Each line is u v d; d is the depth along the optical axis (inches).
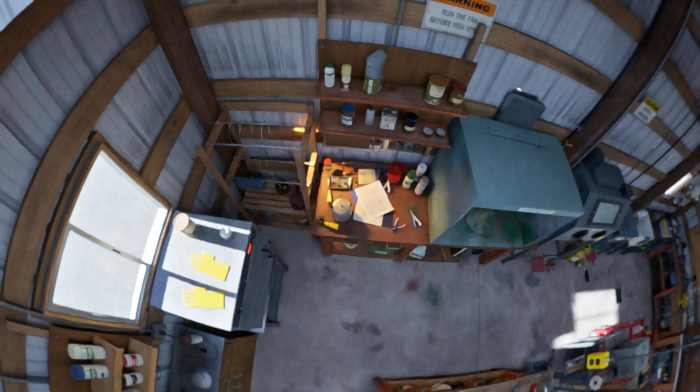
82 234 28.23
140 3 31.98
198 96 56.37
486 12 35.11
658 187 59.04
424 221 75.00
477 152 51.68
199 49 50.88
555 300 91.92
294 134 76.42
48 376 13.60
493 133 54.68
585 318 84.49
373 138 66.43
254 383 78.18
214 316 44.39
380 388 67.22
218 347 55.83
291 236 108.57
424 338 88.48
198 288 46.81
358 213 75.84
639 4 14.38
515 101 50.40
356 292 97.86
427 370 81.85
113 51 30.19
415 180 80.86
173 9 36.00
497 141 53.70
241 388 65.62
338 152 85.32
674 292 54.24
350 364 83.85
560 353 77.84
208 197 79.49
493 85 51.80
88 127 28.26
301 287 98.32
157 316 49.39
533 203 45.84
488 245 70.73
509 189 47.35
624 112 35.66
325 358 84.87
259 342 86.70
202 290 46.69
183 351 53.97
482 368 80.26
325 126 60.88
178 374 50.31
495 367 79.78
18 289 13.03
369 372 82.23
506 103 52.78
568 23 30.54
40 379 11.26
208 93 59.22
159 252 49.76
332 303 95.57
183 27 41.39
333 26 45.47
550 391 43.09
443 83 46.23
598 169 56.29
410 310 94.24
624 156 55.29
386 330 90.47
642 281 87.55
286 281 99.26
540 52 38.55
